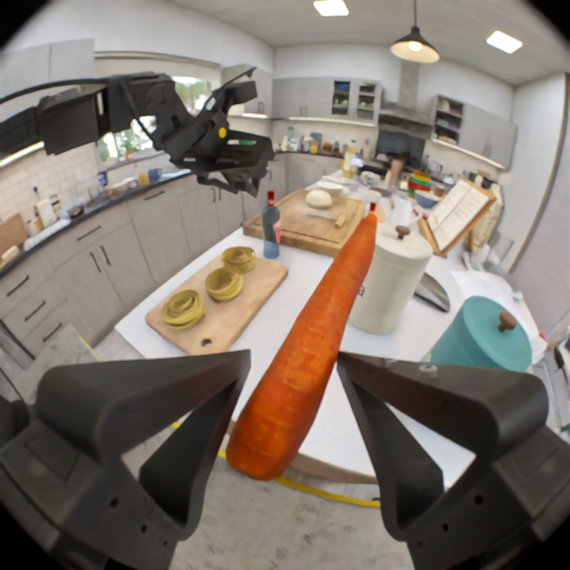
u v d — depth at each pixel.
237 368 0.073
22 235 0.616
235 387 0.070
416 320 0.352
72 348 0.317
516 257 1.596
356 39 1.687
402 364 0.053
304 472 0.743
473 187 0.495
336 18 1.222
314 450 0.193
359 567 0.092
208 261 0.476
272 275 0.418
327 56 2.115
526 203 1.397
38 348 0.663
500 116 1.484
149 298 0.371
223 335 0.301
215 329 0.309
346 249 0.116
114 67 0.791
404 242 0.260
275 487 0.199
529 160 1.223
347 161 1.209
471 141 1.814
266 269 0.433
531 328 0.310
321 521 0.158
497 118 1.395
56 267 0.756
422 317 0.357
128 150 1.362
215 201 1.899
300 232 0.537
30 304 0.612
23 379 0.208
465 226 0.461
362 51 1.871
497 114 1.496
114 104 0.084
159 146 0.143
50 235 0.667
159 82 0.100
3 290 0.434
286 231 0.548
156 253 1.495
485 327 0.143
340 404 0.239
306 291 0.407
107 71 0.764
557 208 0.915
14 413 0.103
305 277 0.441
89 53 0.419
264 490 0.195
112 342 1.210
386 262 0.251
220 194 1.928
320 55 2.137
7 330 0.467
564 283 0.826
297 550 0.123
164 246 1.553
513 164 1.588
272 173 2.760
